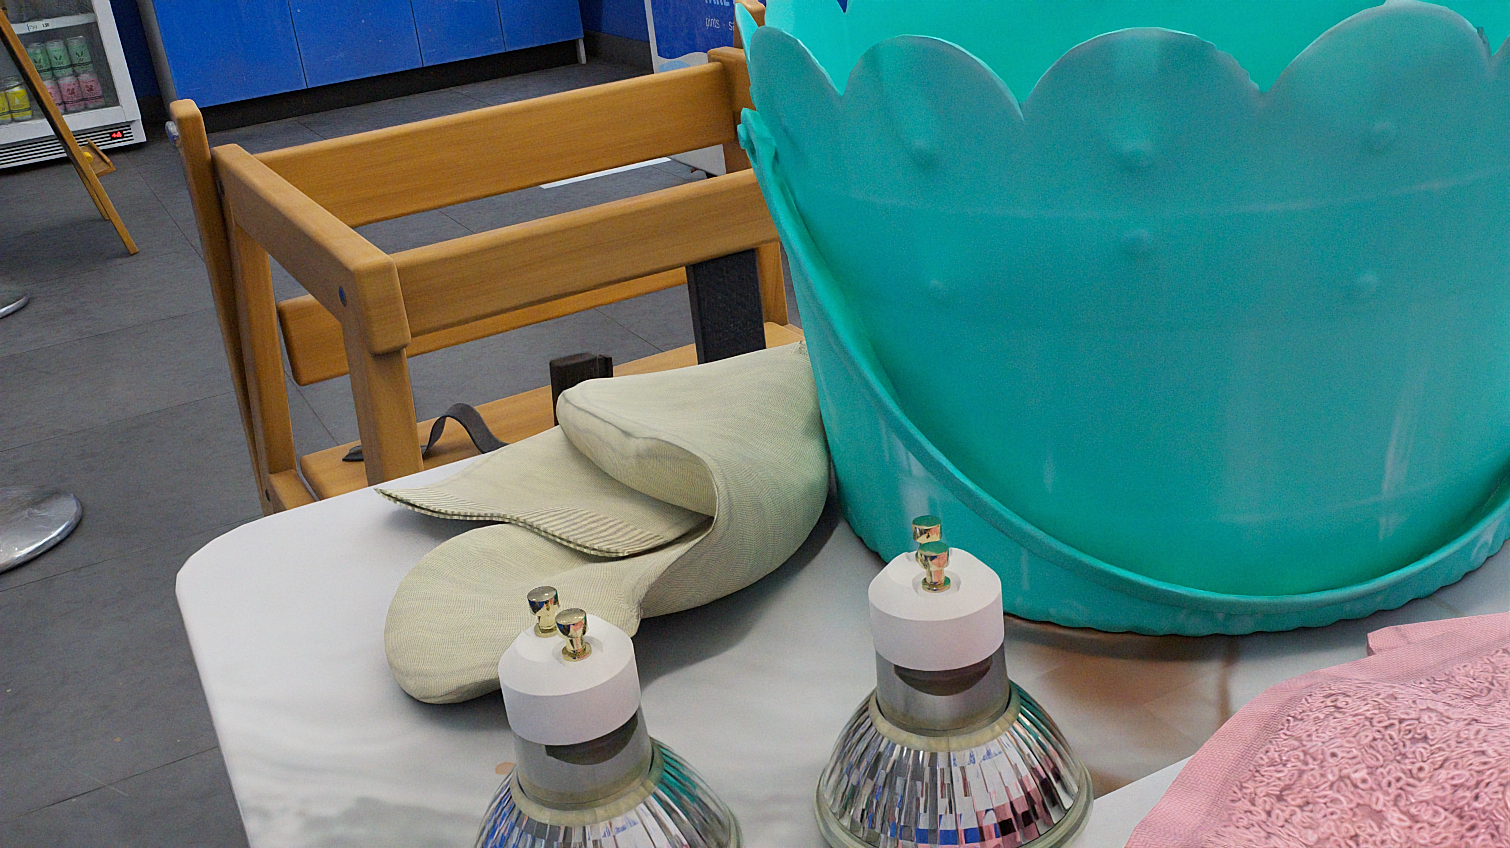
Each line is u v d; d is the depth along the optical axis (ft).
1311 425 0.915
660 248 2.446
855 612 1.077
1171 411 0.918
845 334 1.004
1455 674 0.867
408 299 2.263
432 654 1.005
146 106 18.497
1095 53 0.828
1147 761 0.882
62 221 13.871
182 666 5.953
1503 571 1.033
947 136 0.896
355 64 17.790
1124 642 0.999
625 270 2.427
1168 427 0.924
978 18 1.360
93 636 6.269
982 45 1.368
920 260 0.953
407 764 0.963
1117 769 0.878
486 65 18.738
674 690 1.009
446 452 3.275
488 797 0.921
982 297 0.934
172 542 7.050
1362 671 0.870
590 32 19.597
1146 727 0.913
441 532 1.276
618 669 0.774
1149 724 0.912
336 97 17.995
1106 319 0.901
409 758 0.969
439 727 0.998
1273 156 0.833
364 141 3.209
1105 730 0.915
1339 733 0.764
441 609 1.042
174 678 5.873
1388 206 0.850
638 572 1.016
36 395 9.279
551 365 3.204
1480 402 0.951
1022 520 0.960
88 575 6.819
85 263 12.280
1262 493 0.938
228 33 17.020
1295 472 0.931
